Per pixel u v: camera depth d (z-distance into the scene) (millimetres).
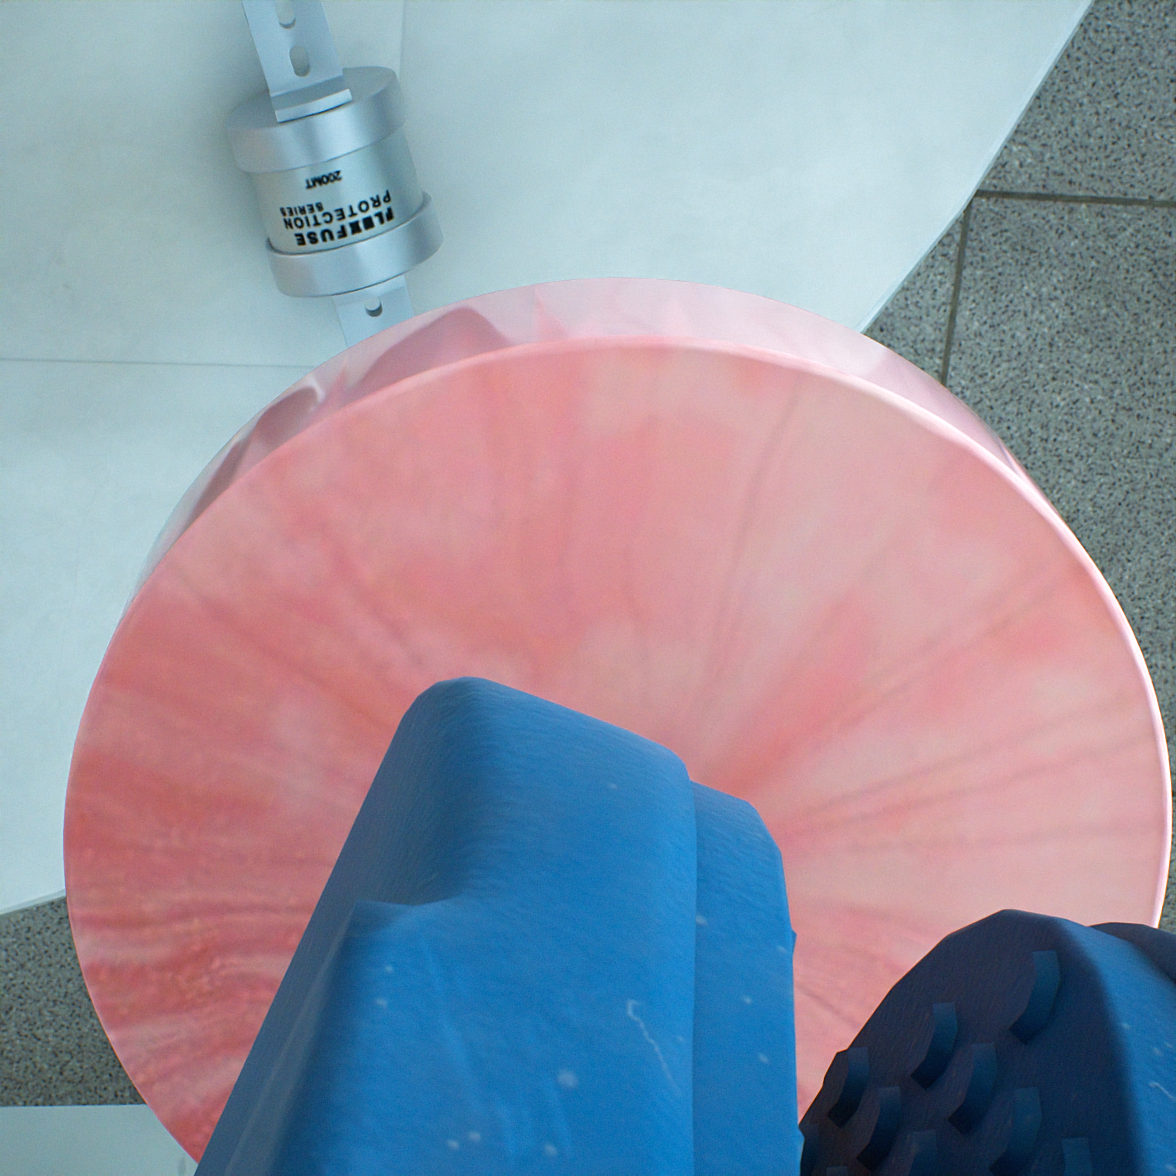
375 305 438
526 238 438
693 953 67
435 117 427
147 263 428
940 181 448
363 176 401
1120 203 1255
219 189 425
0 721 455
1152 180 1254
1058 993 77
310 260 405
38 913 1298
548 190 435
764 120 438
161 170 422
